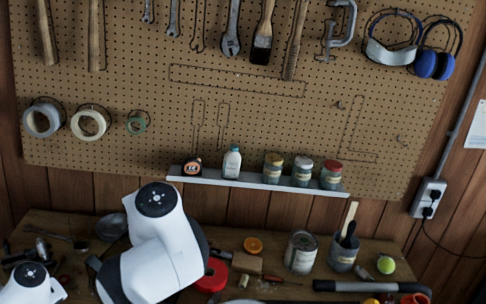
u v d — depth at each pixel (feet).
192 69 3.703
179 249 1.817
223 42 3.478
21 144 4.067
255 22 3.532
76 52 3.567
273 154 4.084
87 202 4.459
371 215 4.792
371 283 4.052
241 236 4.609
